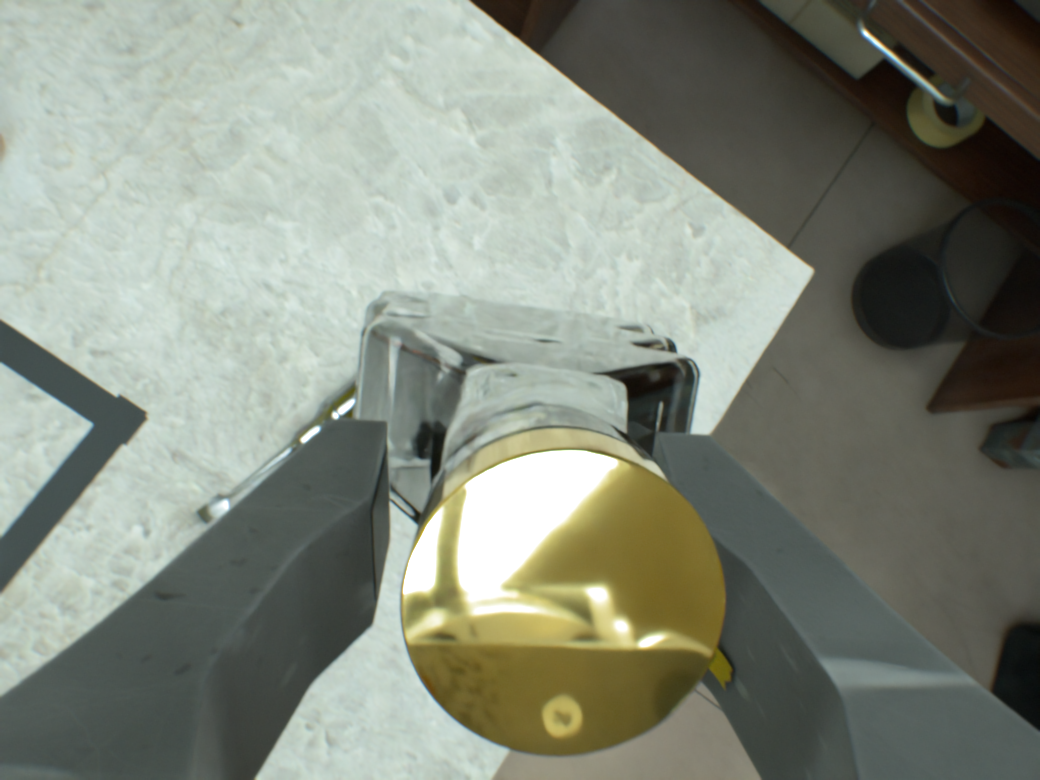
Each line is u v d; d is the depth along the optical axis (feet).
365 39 1.559
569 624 0.228
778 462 4.530
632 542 0.224
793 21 4.242
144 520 1.402
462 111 1.582
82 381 1.404
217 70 1.500
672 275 1.632
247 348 1.462
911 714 0.276
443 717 1.464
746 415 4.521
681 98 4.634
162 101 1.476
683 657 0.231
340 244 1.512
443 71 1.582
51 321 1.405
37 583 1.362
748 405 4.529
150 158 1.462
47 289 1.409
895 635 0.307
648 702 0.233
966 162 4.417
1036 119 2.490
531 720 0.232
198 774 0.252
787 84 4.771
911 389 4.731
